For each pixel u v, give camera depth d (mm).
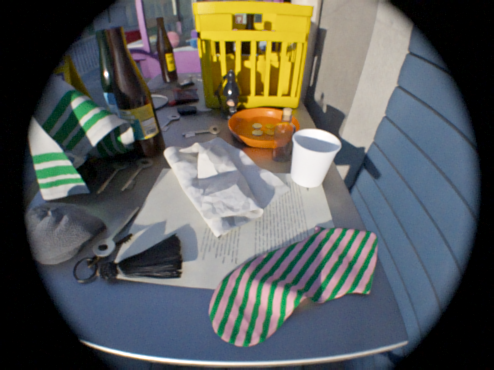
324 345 183
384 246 526
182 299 214
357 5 428
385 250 520
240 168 379
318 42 729
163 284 225
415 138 415
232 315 202
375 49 414
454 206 315
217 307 206
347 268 236
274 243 267
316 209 311
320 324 198
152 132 374
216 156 352
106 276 212
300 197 329
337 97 596
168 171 371
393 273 480
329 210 310
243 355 177
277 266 242
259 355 178
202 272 237
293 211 307
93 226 252
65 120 262
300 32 450
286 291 202
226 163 365
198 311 206
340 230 276
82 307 197
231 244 265
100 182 348
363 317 201
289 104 579
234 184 317
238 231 280
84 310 194
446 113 325
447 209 330
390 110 495
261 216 299
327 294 217
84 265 234
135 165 384
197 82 765
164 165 385
